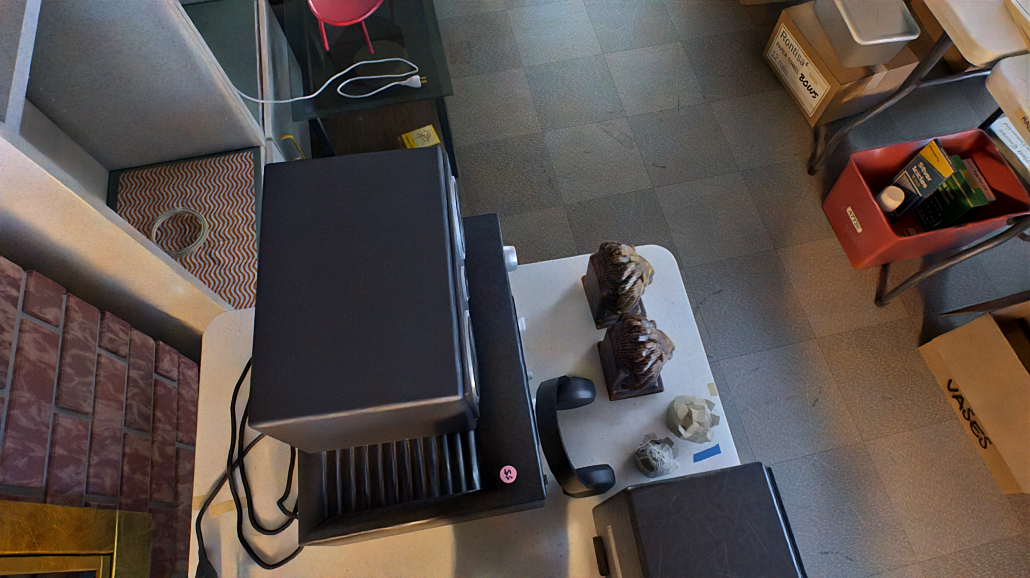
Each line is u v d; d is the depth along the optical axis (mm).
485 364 714
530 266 935
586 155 1937
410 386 538
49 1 1016
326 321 564
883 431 1568
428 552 759
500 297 751
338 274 585
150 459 878
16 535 588
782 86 2073
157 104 1261
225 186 1383
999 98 1137
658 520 483
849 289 1743
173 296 950
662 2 2243
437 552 759
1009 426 1397
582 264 937
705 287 1740
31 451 656
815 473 1520
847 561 1434
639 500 489
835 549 1445
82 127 1271
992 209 1708
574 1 2240
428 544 763
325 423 545
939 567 1431
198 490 787
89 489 735
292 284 580
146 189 1377
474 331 731
